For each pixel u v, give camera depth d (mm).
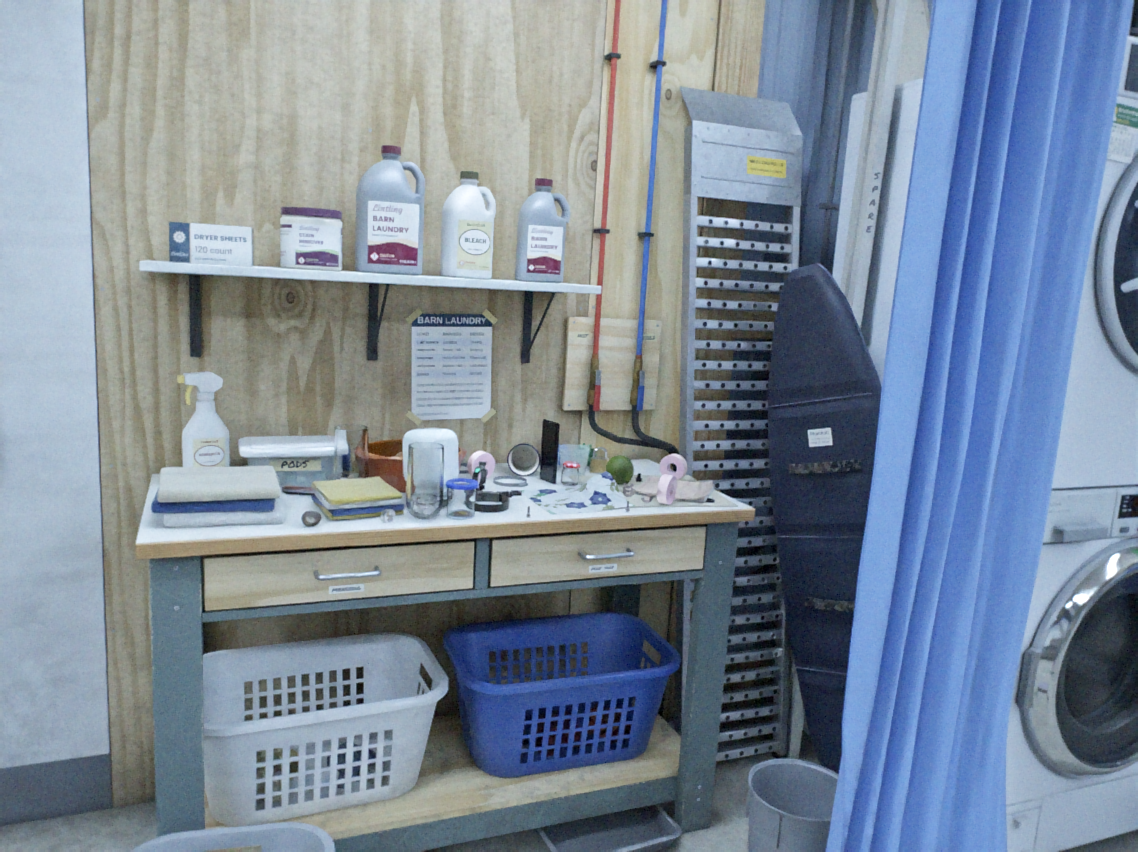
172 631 1657
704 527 2070
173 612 1652
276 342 2137
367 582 1781
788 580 2466
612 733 2303
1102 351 1932
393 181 1993
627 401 2509
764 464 2501
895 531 1547
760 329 2470
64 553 2044
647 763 2243
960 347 1552
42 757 2108
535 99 2269
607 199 2351
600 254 2375
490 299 2322
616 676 2126
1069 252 1611
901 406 1528
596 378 2409
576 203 2364
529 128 2277
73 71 1879
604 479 2087
